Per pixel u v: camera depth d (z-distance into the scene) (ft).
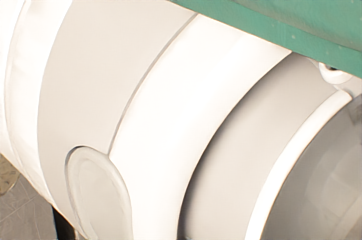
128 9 0.339
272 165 0.330
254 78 0.313
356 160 0.354
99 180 0.358
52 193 0.405
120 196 0.344
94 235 0.397
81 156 0.357
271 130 0.335
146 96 0.325
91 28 0.350
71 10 0.362
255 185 0.332
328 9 0.202
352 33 0.199
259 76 0.314
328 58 0.217
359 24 0.195
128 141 0.332
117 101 0.334
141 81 0.329
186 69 0.317
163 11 0.329
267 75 0.350
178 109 0.317
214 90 0.313
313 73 0.349
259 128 0.338
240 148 0.339
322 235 0.373
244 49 0.311
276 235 0.344
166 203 0.332
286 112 0.336
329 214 0.356
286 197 0.337
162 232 0.341
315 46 0.219
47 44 0.370
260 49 0.311
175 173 0.325
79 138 0.354
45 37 0.372
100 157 0.347
